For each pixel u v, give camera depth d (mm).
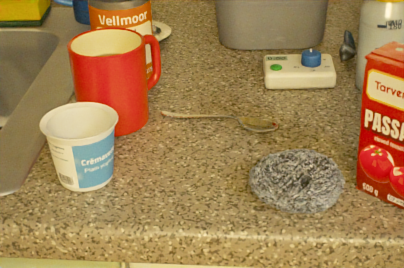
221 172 738
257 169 686
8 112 1146
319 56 883
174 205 692
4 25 1087
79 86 784
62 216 684
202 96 881
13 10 1075
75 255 684
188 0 1167
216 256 667
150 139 799
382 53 640
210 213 679
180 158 763
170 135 805
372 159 674
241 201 694
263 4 951
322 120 820
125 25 865
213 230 660
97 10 862
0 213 692
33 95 893
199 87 902
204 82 914
